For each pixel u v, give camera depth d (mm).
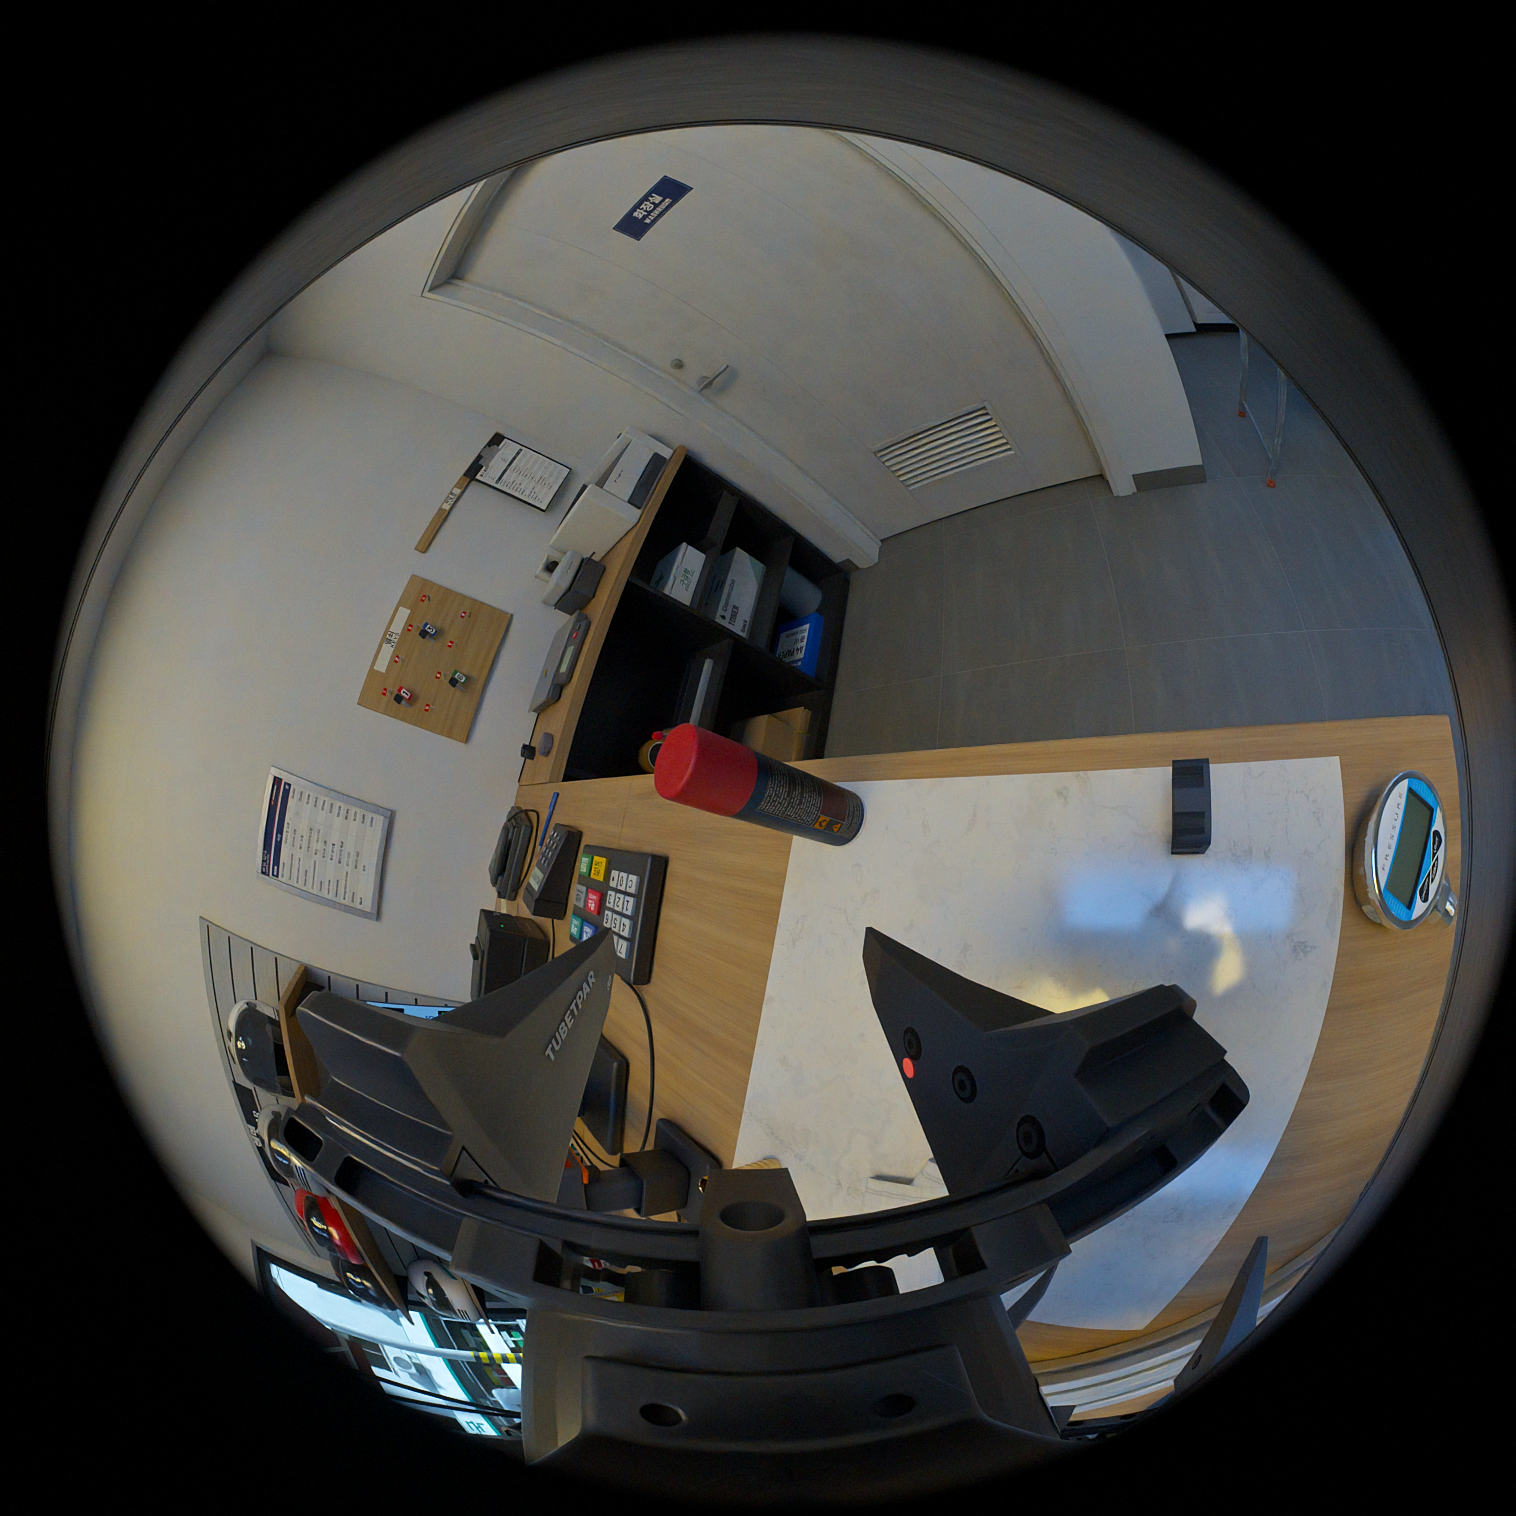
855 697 1664
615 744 1467
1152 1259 70
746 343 942
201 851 417
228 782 528
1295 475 495
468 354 748
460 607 1090
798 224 503
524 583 1248
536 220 346
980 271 546
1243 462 663
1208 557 806
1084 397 757
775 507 1565
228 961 425
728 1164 314
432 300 452
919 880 288
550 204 299
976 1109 63
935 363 909
